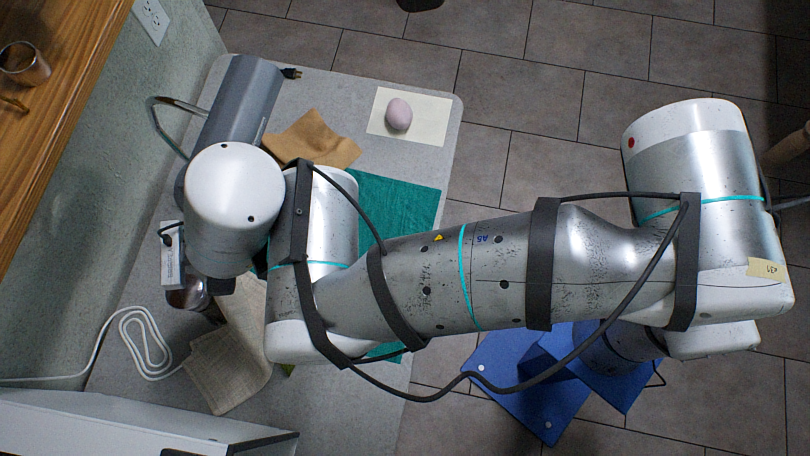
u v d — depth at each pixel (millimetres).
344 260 560
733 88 2098
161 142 1150
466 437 1672
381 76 2117
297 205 549
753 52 2155
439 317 473
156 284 1081
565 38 2178
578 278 419
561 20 2208
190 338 1045
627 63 2137
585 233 427
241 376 1018
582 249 420
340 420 994
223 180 519
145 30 1017
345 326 507
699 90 2097
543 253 427
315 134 1168
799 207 1930
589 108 2068
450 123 1204
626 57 2147
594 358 1082
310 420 994
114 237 1051
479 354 1745
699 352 724
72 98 608
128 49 981
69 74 623
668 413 1696
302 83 1240
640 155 452
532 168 1983
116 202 1035
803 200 451
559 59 2144
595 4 2236
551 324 496
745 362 1749
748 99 2081
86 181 938
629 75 2119
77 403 746
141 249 1105
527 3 2238
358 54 2152
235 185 522
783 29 2192
